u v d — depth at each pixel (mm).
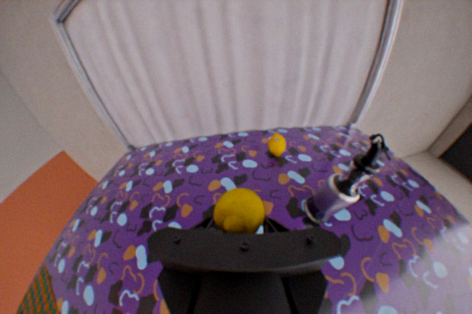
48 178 522
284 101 458
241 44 309
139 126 544
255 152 416
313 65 325
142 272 148
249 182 313
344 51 260
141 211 272
